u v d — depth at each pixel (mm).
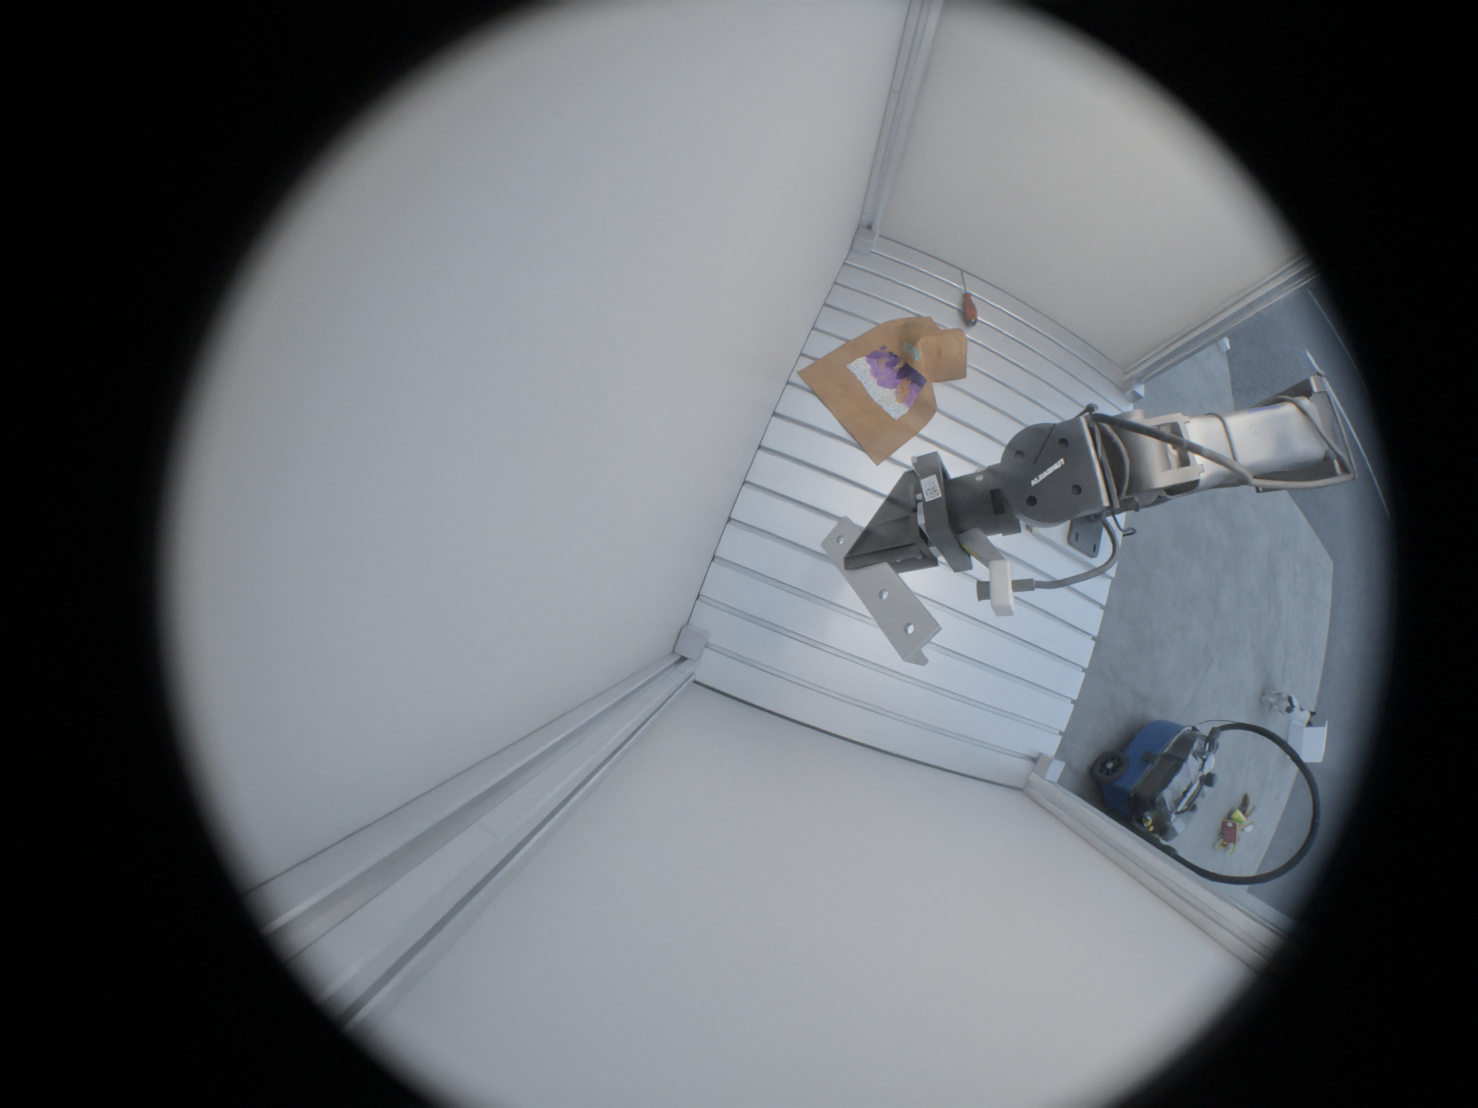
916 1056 87
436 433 78
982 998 122
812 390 576
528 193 62
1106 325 513
